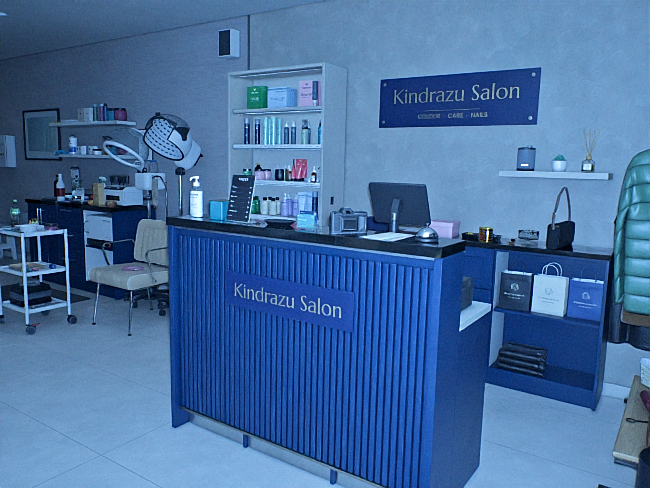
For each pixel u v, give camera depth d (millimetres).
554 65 3218
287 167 4398
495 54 3404
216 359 2532
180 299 2632
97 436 2617
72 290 5511
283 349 2289
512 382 3292
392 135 3867
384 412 2053
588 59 3113
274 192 4503
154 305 5014
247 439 2538
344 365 2119
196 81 4921
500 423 2851
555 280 3149
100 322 4451
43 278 5946
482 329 2262
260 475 2323
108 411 2880
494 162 3478
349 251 2066
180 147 4422
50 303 4353
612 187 3113
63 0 4217
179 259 2605
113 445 2538
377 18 3837
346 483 2242
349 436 2141
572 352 3311
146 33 5236
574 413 2990
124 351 3789
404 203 2228
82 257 5383
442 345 1885
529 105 3287
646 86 2967
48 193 6540
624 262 2255
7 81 6807
